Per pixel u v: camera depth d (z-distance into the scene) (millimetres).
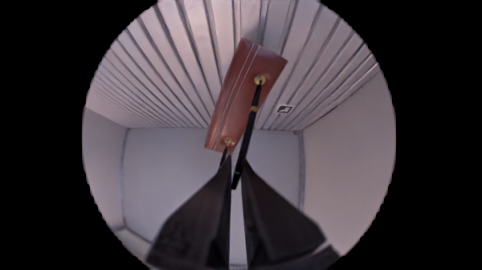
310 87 192
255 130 479
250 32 101
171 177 424
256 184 51
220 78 205
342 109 213
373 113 111
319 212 259
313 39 89
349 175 178
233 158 448
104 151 299
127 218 332
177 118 381
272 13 69
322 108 262
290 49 118
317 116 314
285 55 131
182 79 188
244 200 62
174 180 420
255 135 473
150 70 145
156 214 367
